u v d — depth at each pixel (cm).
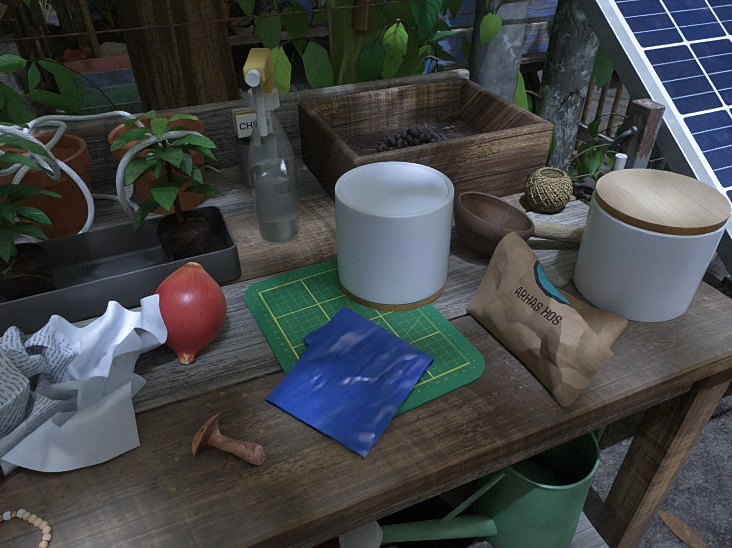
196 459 43.4
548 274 63.0
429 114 92.1
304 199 78.7
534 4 187.7
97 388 47.0
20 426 41.3
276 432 45.4
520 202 77.0
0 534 38.6
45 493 41.1
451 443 44.4
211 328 50.8
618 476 76.9
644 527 79.9
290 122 87.2
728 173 81.8
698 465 130.5
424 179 57.1
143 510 39.9
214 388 49.7
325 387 47.8
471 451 43.7
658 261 51.5
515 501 74.6
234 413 47.1
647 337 54.3
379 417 45.1
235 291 61.0
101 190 81.5
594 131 202.1
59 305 55.0
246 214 75.0
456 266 64.5
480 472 52.1
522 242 53.2
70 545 37.9
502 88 124.6
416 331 54.9
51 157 54.1
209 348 53.6
